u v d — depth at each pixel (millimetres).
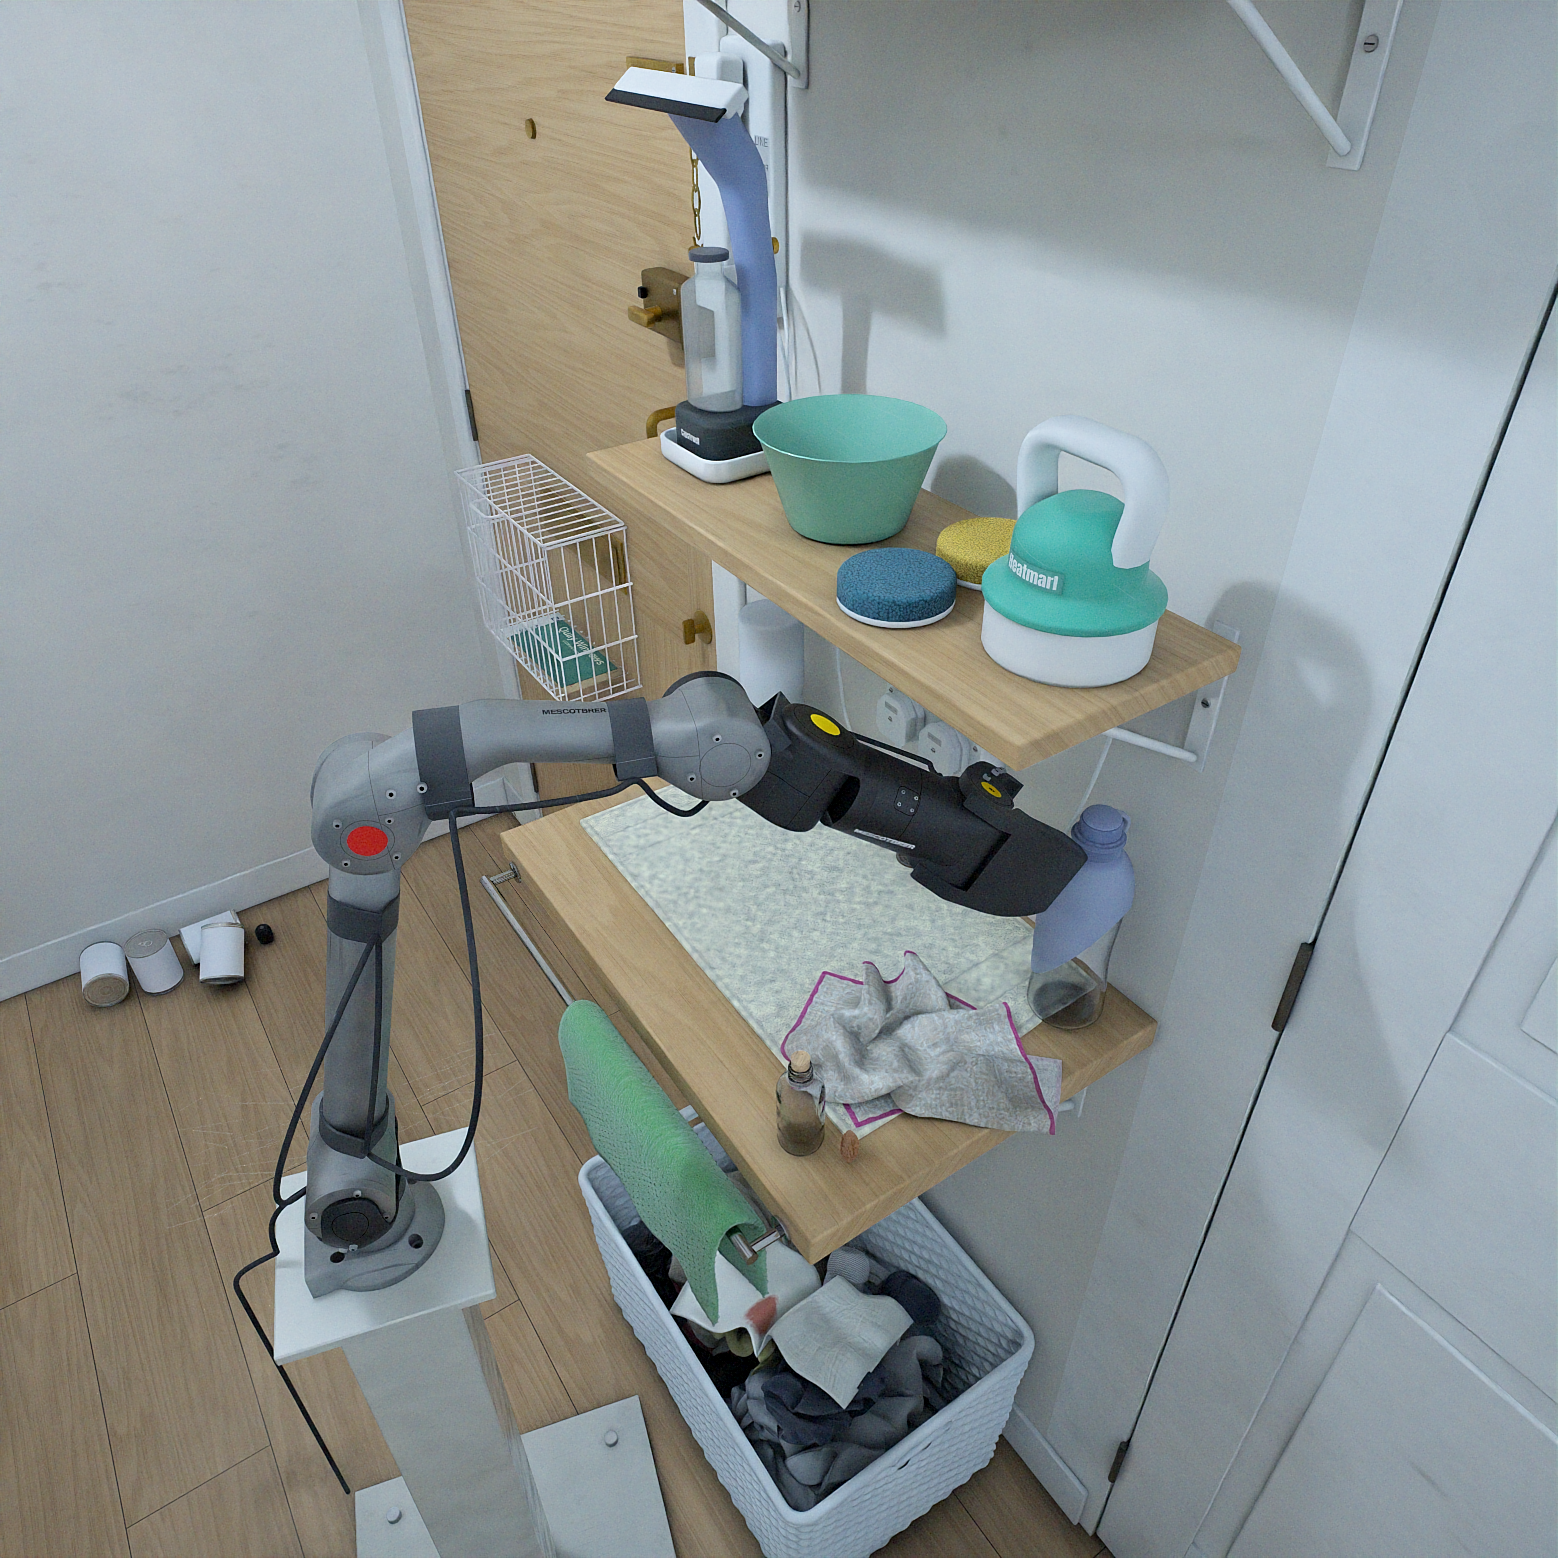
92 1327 1766
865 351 1066
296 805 2477
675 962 1108
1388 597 718
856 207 1008
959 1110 955
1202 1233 1100
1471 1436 906
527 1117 2070
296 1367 1713
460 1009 2280
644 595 1689
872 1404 1421
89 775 2197
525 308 1693
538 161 1494
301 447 2120
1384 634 729
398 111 1808
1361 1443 1018
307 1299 925
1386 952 815
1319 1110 921
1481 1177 814
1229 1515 1242
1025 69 810
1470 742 710
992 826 833
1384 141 629
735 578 1403
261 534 2156
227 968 2282
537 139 1475
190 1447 1624
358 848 698
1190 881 949
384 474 2232
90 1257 1860
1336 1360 1009
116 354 1885
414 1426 1068
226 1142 2034
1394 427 678
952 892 854
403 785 687
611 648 1876
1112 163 777
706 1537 1526
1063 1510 1542
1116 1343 1298
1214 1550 1292
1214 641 798
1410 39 602
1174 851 952
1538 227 582
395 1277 931
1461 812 731
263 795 2421
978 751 1075
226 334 1961
